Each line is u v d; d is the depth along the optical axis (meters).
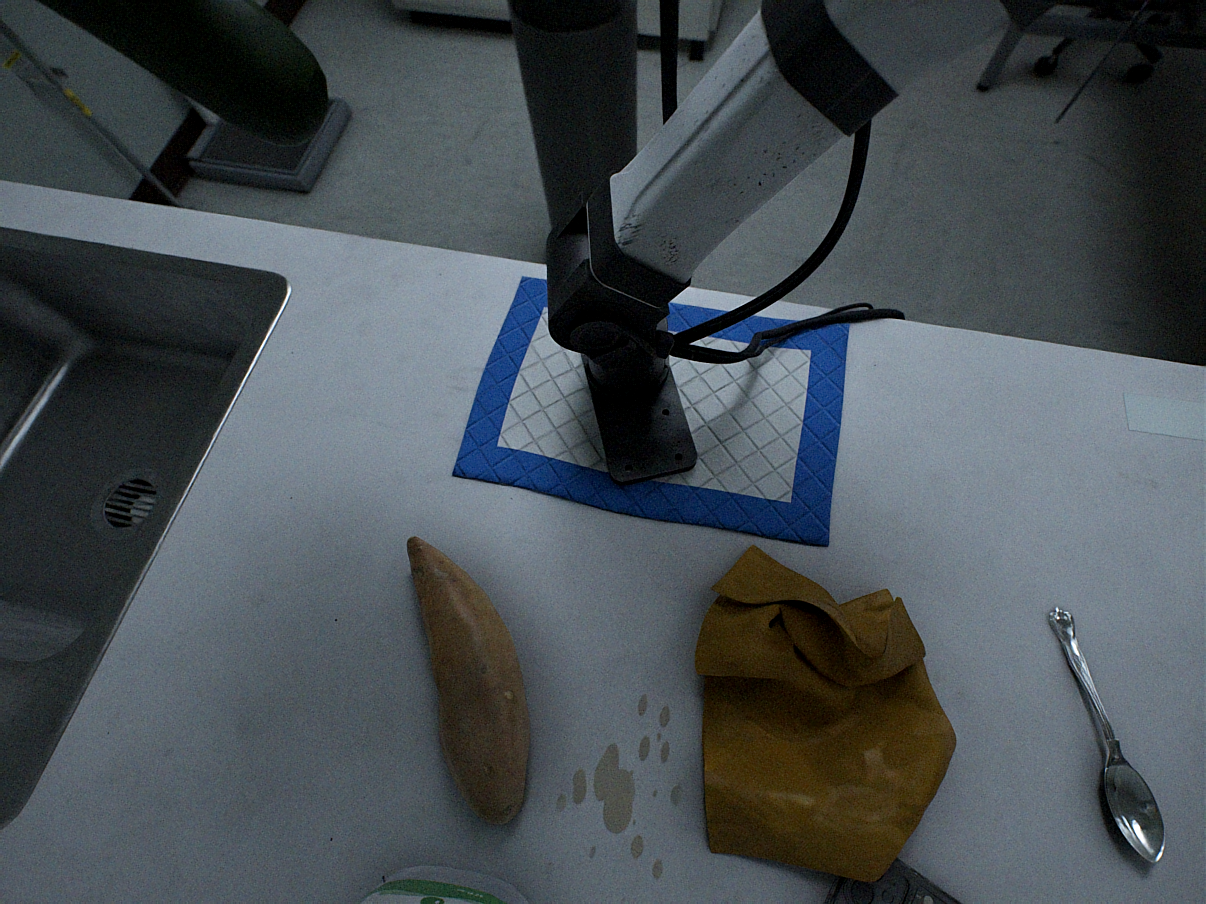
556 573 0.413
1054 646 0.382
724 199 0.273
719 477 0.433
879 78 0.218
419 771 0.369
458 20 2.048
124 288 0.574
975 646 0.384
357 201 1.778
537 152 1.259
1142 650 0.379
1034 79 1.865
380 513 0.435
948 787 0.354
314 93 0.222
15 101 1.380
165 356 0.689
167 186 1.786
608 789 0.360
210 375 0.682
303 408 0.472
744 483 0.431
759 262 1.632
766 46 0.222
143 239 0.547
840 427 0.444
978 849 0.342
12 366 0.645
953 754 0.361
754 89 0.227
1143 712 0.365
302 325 0.503
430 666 0.392
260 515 0.438
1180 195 1.665
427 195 1.776
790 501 0.424
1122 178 1.697
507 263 0.520
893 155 1.765
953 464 0.432
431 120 1.900
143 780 0.373
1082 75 1.864
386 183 1.802
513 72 1.974
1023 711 0.368
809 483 0.428
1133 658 0.377
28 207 0.569
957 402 0.451
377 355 0.488
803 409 0.452
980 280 1.580
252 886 0.349
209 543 0.431
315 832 0.358
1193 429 0.435
